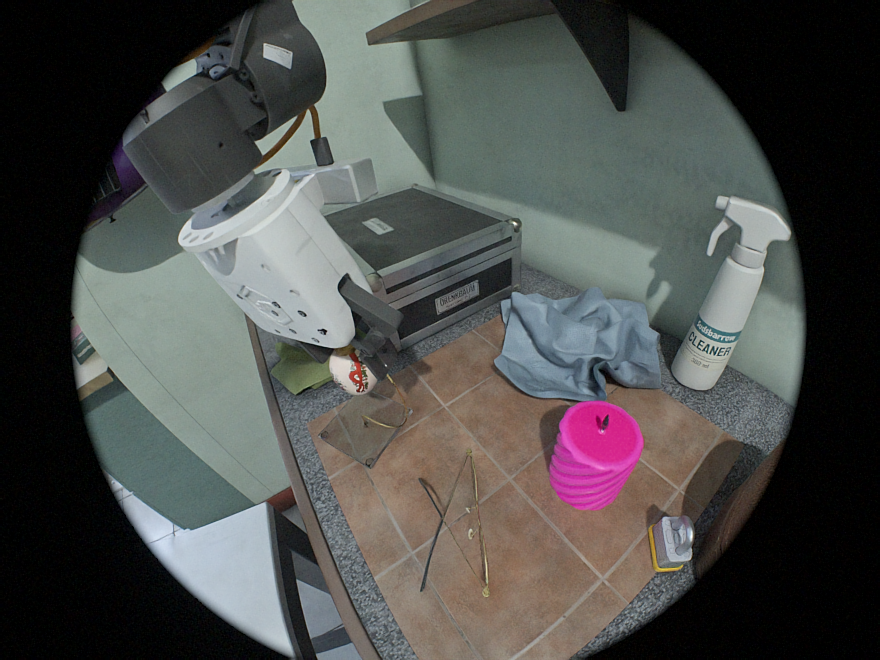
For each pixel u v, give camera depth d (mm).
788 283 295
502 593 252
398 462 365
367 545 298
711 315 325
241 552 278
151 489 830
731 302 301
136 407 716
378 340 226
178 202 139
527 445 361
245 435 869
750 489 205
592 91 399
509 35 453
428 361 487
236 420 831
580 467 257
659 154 368
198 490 934
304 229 168
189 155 127
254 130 169
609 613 223
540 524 293
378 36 453
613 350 383
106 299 534
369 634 237
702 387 370
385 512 322
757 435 313
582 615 227
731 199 267
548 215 572
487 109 571
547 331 413
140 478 794
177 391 702
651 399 381
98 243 484
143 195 503
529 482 327
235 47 125
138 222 517
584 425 274
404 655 221
